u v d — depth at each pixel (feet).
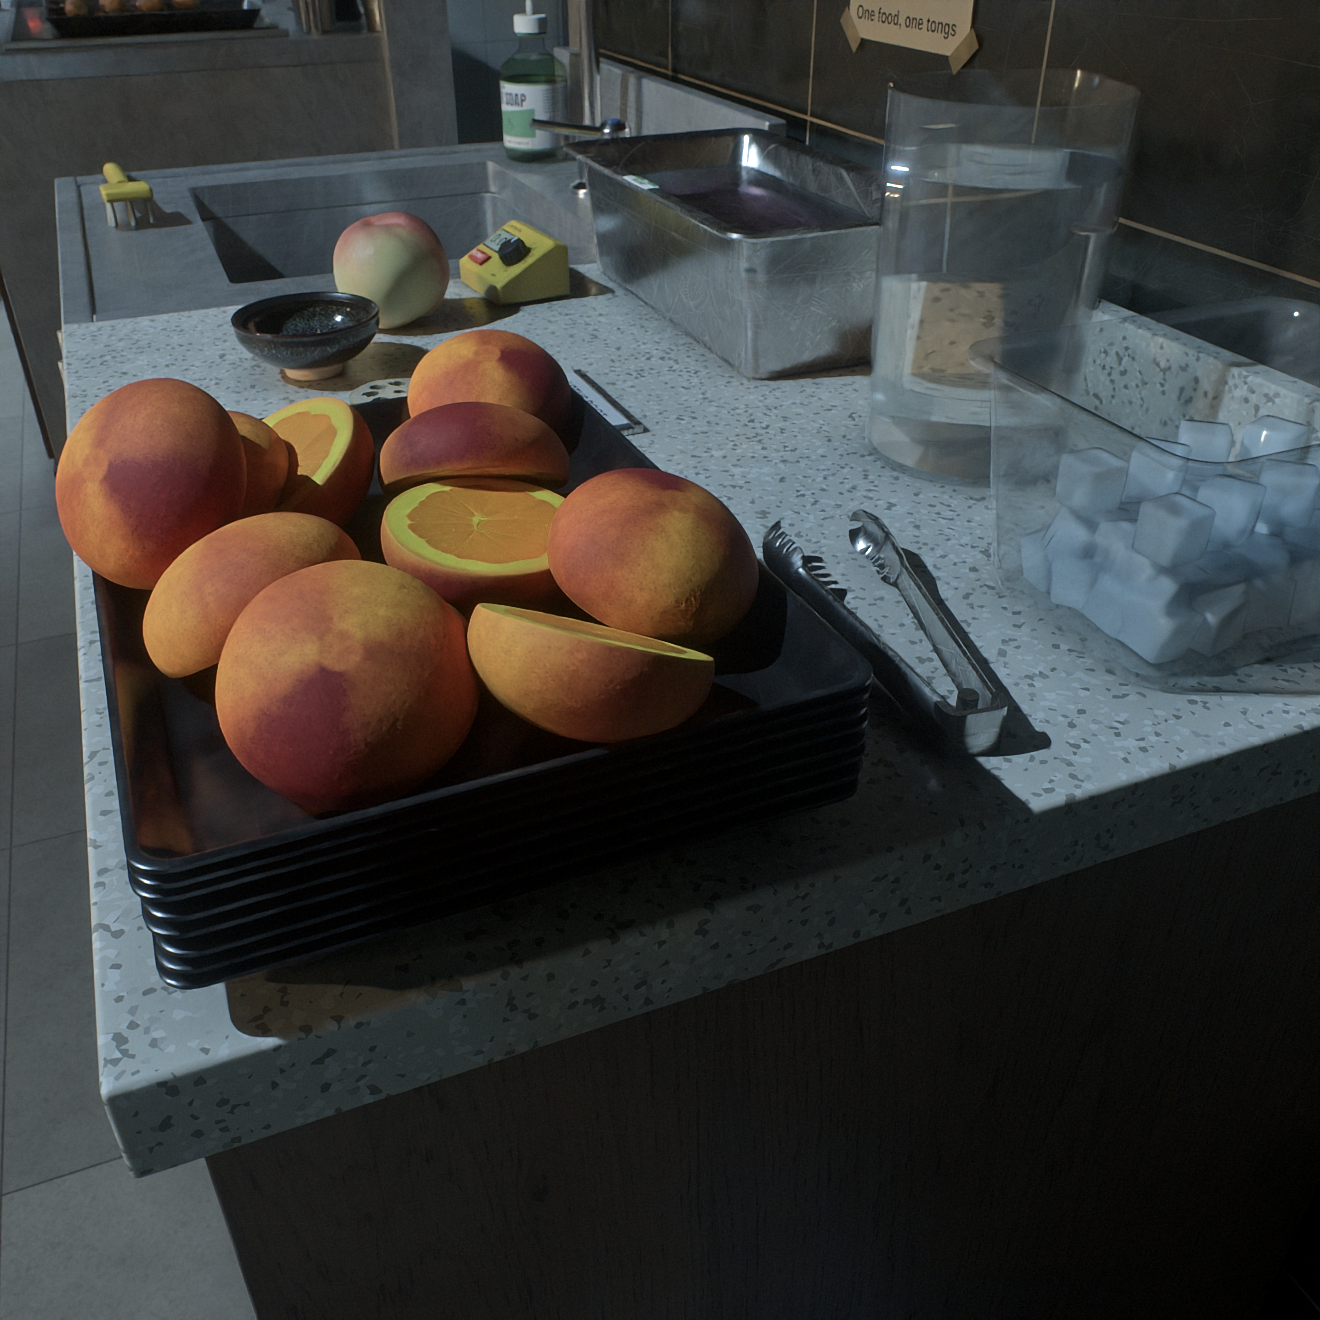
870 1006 1.543
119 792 1.147
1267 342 2.215
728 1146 1.577
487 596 1.406
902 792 1.480
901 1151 1.751
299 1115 1.233
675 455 2.325
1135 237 2.451
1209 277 2.303
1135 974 1.756
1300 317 2.141
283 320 2.762
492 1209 1.453
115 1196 4.310
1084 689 1.661
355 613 1.174
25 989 5.107
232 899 1.107
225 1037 1.178
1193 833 1.630
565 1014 1.311
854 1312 1.945
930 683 1.676
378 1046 1.227
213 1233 4.191
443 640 1.203
